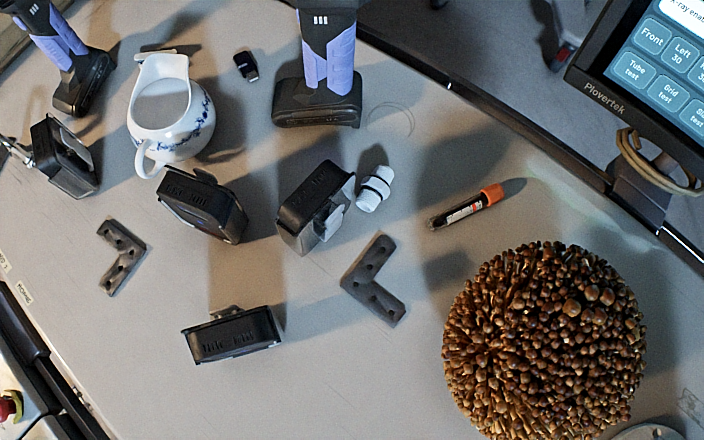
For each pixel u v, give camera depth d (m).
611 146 0.930
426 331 0.305
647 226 0.275
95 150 0.484
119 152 0.472
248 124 0.436
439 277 0.318
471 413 0.222
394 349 0.308
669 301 0.228
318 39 0.296
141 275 0.405
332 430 0.297
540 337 0.180
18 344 0.427
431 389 0.285
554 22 1.139
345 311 0.334
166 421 0.340
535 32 1.151
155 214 0.427
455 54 1.221
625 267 0.257
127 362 0.373
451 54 1.226
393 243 0.343
